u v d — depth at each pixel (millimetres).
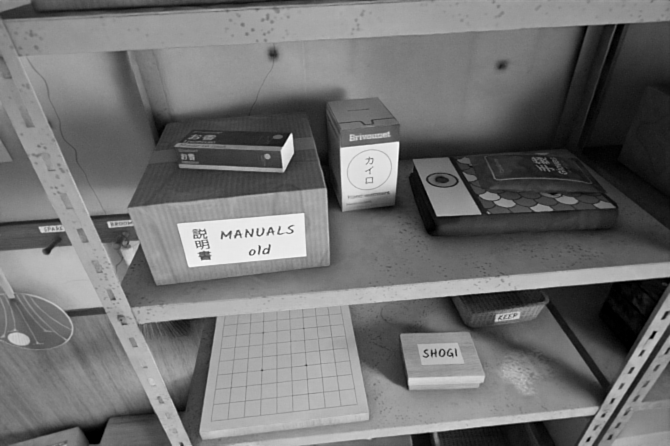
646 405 874
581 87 876
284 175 602
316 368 924
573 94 883
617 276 641
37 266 1037
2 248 979
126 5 404
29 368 1244
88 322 1157
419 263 649
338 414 835
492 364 950
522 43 828
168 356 1267
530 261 644
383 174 743
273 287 616
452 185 750
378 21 405
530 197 709
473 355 913
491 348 985
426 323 1054
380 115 726
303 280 626
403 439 1083
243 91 835
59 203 485
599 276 637
